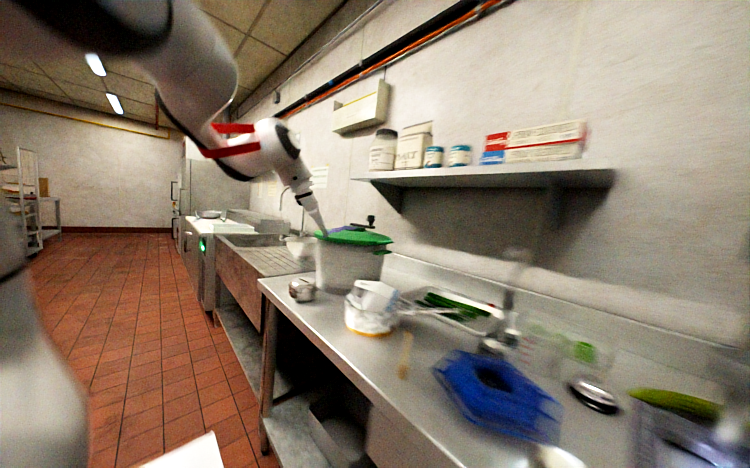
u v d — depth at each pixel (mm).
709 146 586
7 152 4336
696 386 546
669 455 365
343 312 741
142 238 5145
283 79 2549
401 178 971
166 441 1079
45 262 3146
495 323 722
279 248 1635
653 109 652
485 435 368
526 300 857
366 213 1546
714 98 581
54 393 140
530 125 867
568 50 786
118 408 1214
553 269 818
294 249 1322
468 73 1038
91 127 4951
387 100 1400
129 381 1386
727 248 568
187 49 260
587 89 752
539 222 845
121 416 1174
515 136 698
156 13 168
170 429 1135
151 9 163
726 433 355
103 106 4648
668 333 619
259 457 1052
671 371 597
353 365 499
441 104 1137
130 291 2549
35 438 117
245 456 1050
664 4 637
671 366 616
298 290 773
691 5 605
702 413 438
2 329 170
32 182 4574
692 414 456
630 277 685
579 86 766
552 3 818
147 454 1019
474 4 1018
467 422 388
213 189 3177
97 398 1258
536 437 373
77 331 1792
